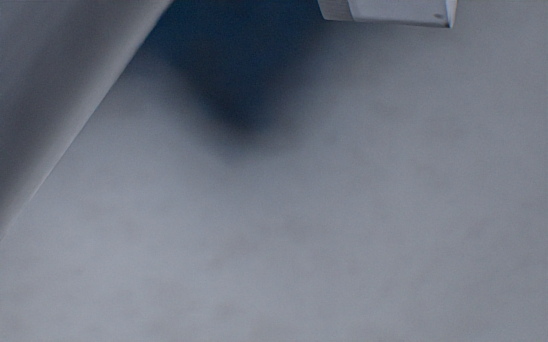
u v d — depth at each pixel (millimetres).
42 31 70
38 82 71
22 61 70
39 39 70
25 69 70
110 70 79
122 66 81
